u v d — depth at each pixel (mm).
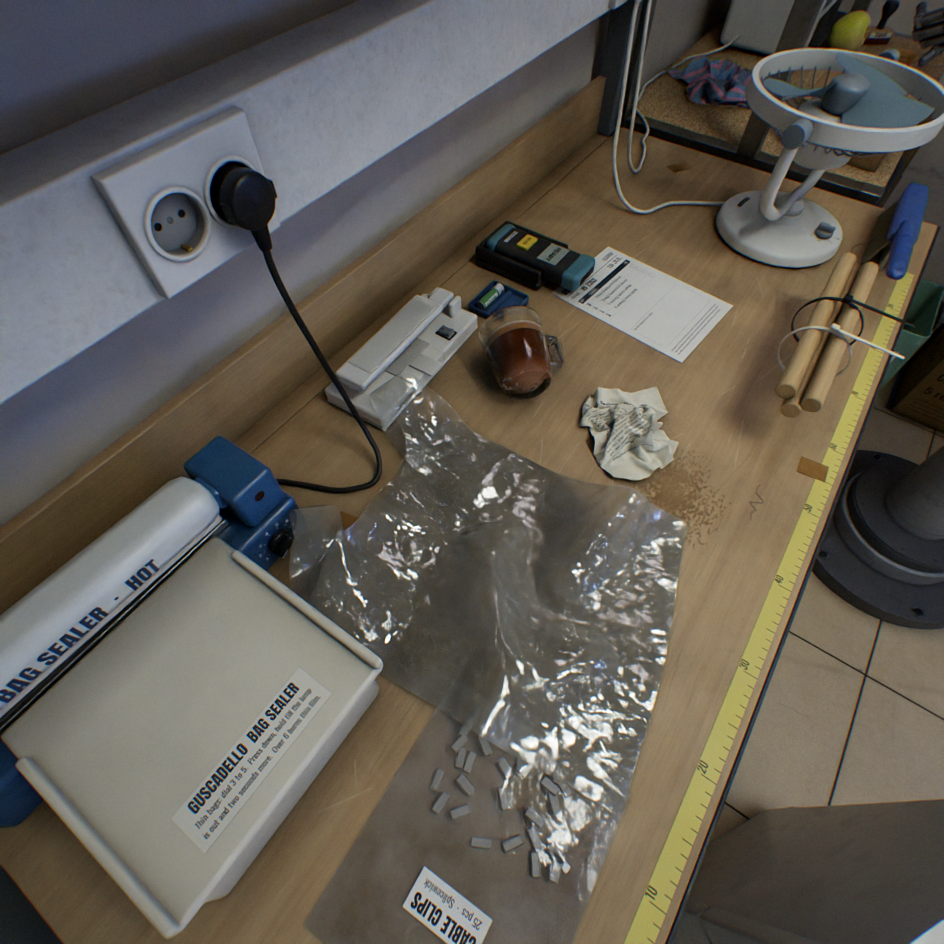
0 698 358
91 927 383
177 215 357
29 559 477
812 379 563
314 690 401
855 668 1325
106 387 495
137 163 316
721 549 547
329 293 629
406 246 706
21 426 450
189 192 345
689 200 895
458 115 719
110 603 398
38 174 299
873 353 702
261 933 382
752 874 812
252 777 370
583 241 831
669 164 958
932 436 1720
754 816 1154
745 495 582
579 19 644
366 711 462
